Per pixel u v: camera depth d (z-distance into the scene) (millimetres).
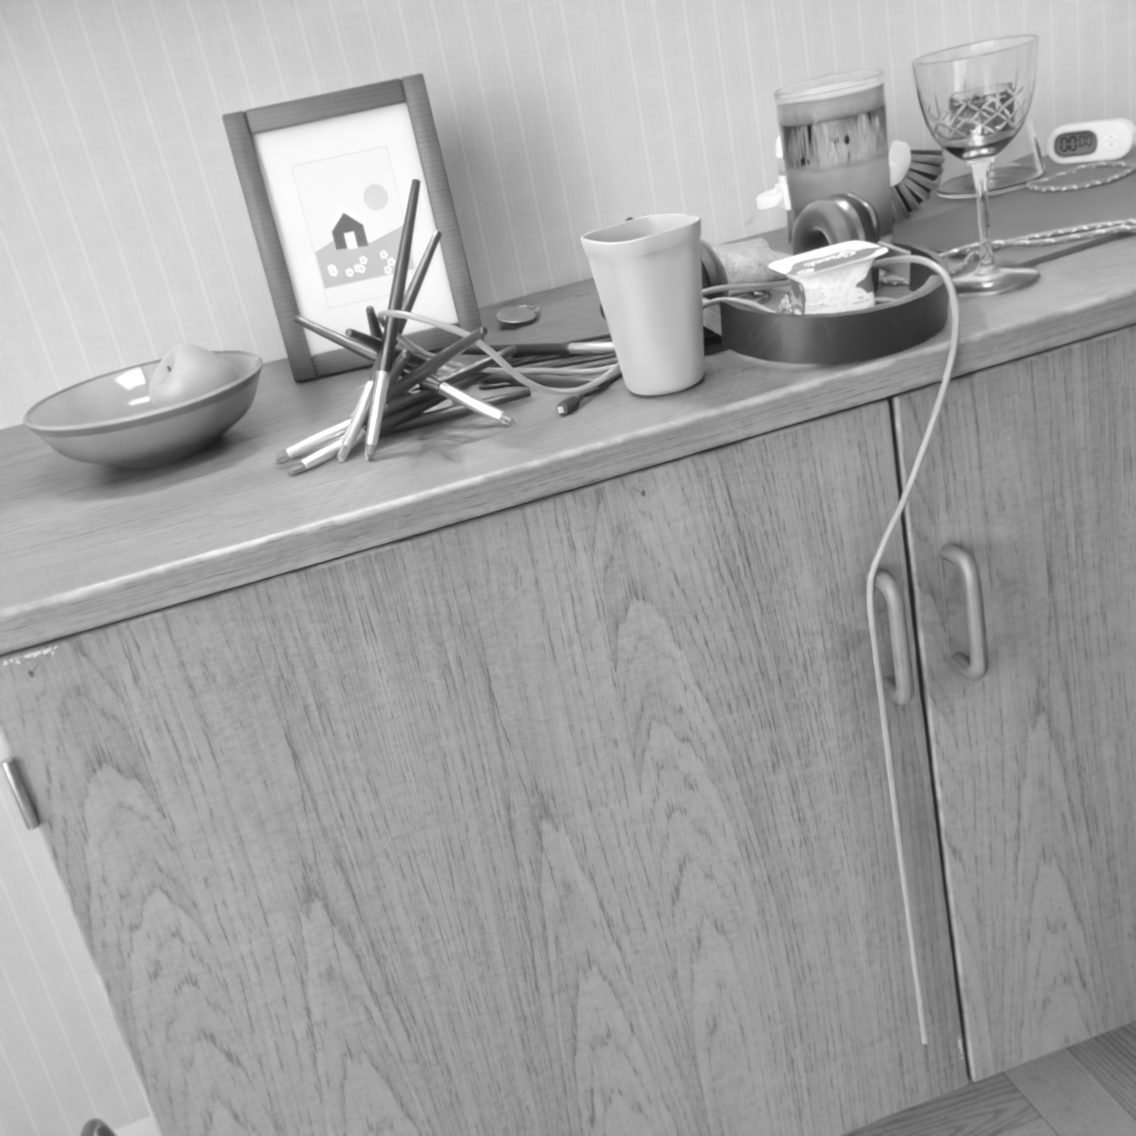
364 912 863
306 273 1055
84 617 744
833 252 890
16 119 1072
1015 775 979
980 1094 1314
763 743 909
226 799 811
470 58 1151
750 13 1206
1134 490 927
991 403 873
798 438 842
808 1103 1024
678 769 896
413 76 1030
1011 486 898
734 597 866
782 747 914
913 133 1286
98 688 768
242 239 1145
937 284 849
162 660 773
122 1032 842
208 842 817
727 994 969
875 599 897
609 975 934
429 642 816
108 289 1129
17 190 1087
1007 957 1033
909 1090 1048
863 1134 1296
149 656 770
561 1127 964
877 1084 1037
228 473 885
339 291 1061
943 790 965
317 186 1044
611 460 803
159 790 798
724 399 826
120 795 792
